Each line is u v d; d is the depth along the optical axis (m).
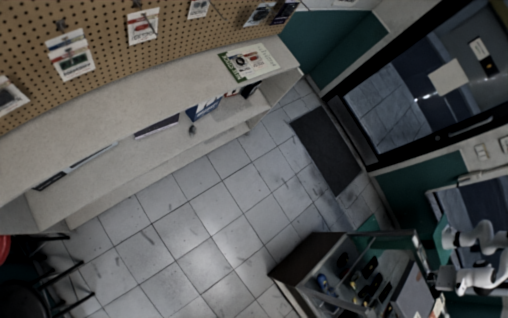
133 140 1.020
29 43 0.340
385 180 2.094
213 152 1.672
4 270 0.667
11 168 0.480
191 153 1.495
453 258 1.678
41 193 0.776
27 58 0.365
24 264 0.848
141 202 1.373
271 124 1.951
